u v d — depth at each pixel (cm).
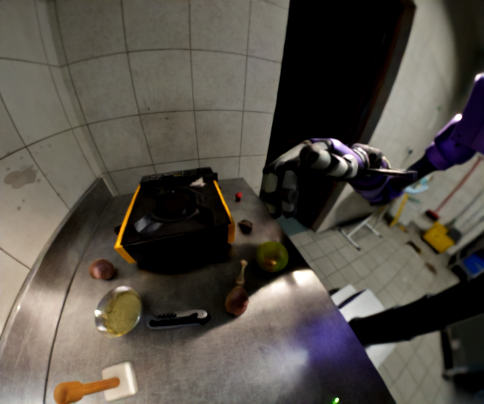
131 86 33.5
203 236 30.5
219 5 24.4
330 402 12.8
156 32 25.6
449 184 123.3
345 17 109.3
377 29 107.3
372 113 75.0
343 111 266.6
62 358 13.3
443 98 70.6
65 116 27.4
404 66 46.1
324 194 133.4
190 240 29.9
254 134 58.7
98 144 40.5
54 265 21.1
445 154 23.3
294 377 16.4
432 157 27.9
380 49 49.5
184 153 54.9
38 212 20.2
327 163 16.0
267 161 336.2
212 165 62.8
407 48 37.8
